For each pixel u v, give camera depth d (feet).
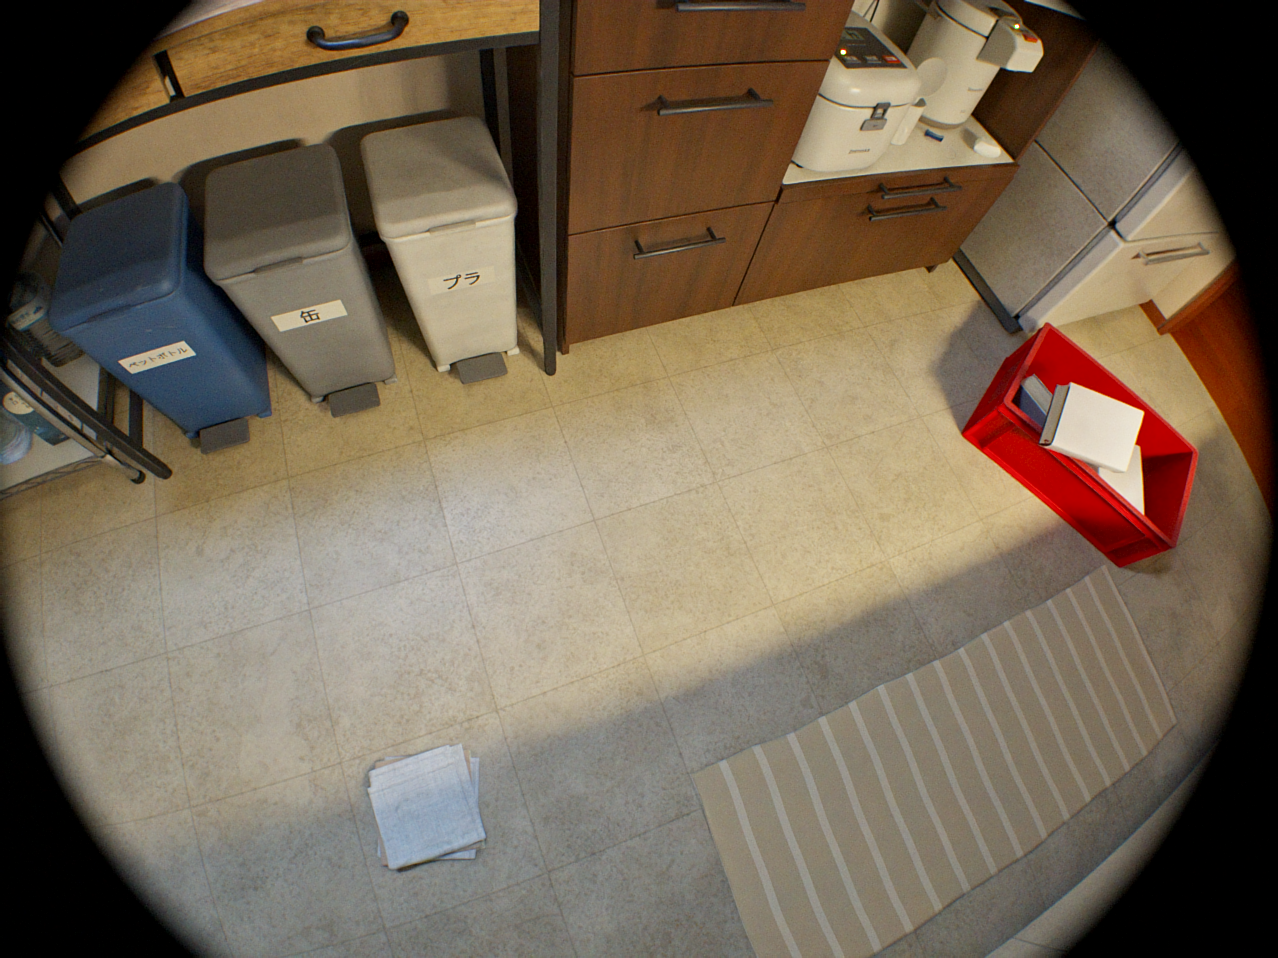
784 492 4.283
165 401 3.456
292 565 3.643
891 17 4.047
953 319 5.256
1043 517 4.473
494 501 3.990
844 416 4.632
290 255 2.865
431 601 3.663
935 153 4.033
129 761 3.009
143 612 3.383
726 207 3.618
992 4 3.439
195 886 2.789
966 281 5.509
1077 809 3.502
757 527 4.141
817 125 3.337
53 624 3.242
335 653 3.459
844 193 3.821
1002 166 4.110
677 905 3.107
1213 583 4.433
